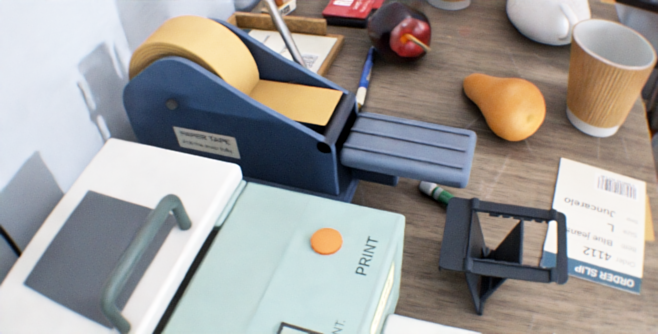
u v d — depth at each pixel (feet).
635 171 1.588
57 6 1.409
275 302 0.951
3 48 1.240
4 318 0.884
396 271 1.140
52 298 0.919
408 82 2.018
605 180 1.568
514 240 1.227
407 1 2.504
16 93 1.334
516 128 1.624
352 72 2.093
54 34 1.431
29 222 1.483
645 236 1.393
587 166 1.620
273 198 1.137
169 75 1.401
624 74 1.445
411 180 1.654
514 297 1.319
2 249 1.372
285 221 1.089
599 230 1.430
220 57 1.403
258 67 1.564
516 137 1.659
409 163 1.380
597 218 1.463
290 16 2.250
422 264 1.428
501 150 1.715
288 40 1.546
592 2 2.462
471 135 1.438
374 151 1.414
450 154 1.391
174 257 0.979
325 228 1.055
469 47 2.172
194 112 1.486
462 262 1.168
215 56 1.393
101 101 1.739
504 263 1.143
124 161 1.188
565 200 1.528
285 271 0.999
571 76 1.676
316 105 1.460
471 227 1.242
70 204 1.102
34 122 1.435
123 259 0.845
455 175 1.341
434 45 2.197
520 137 1.662
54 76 1.479
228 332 0.912
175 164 1.164
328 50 2.145
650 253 1.348
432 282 1.383
